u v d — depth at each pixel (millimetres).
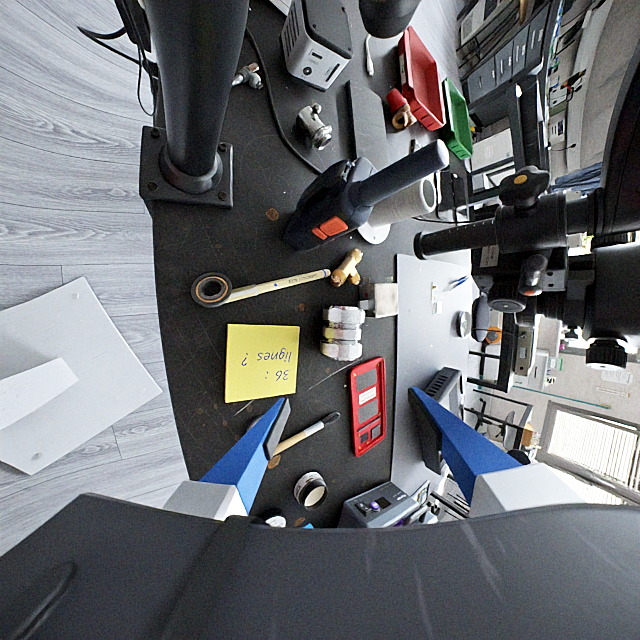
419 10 1572
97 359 604
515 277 208
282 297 219
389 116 299
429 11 1679
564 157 1909
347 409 285
